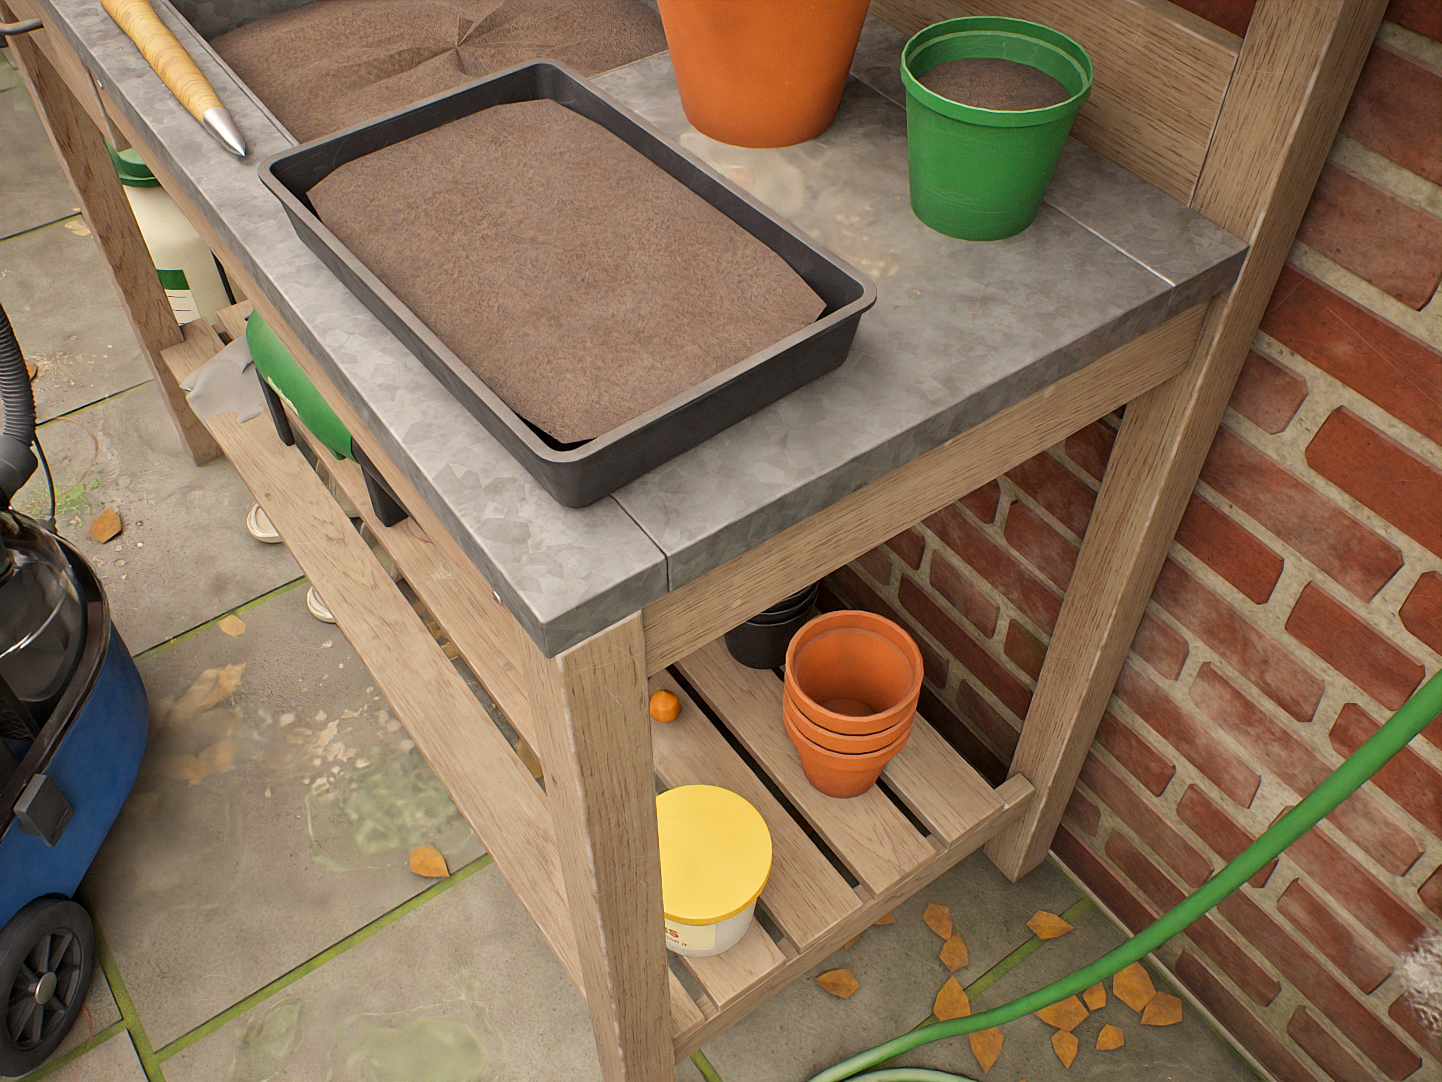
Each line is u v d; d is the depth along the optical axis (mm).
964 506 1288
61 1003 1287
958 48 783
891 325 732
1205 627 1069
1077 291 753
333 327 729
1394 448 840
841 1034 1316
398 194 752
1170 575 1076
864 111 883
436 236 723
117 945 1374
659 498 643
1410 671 912
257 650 1631
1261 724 1064
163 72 878
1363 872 1042
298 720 1562
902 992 1345
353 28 1040
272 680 1601
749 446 667
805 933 1167
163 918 1394
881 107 887
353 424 806
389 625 1396
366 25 1041
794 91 815
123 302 1642
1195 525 1025
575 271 705
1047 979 1354
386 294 669
